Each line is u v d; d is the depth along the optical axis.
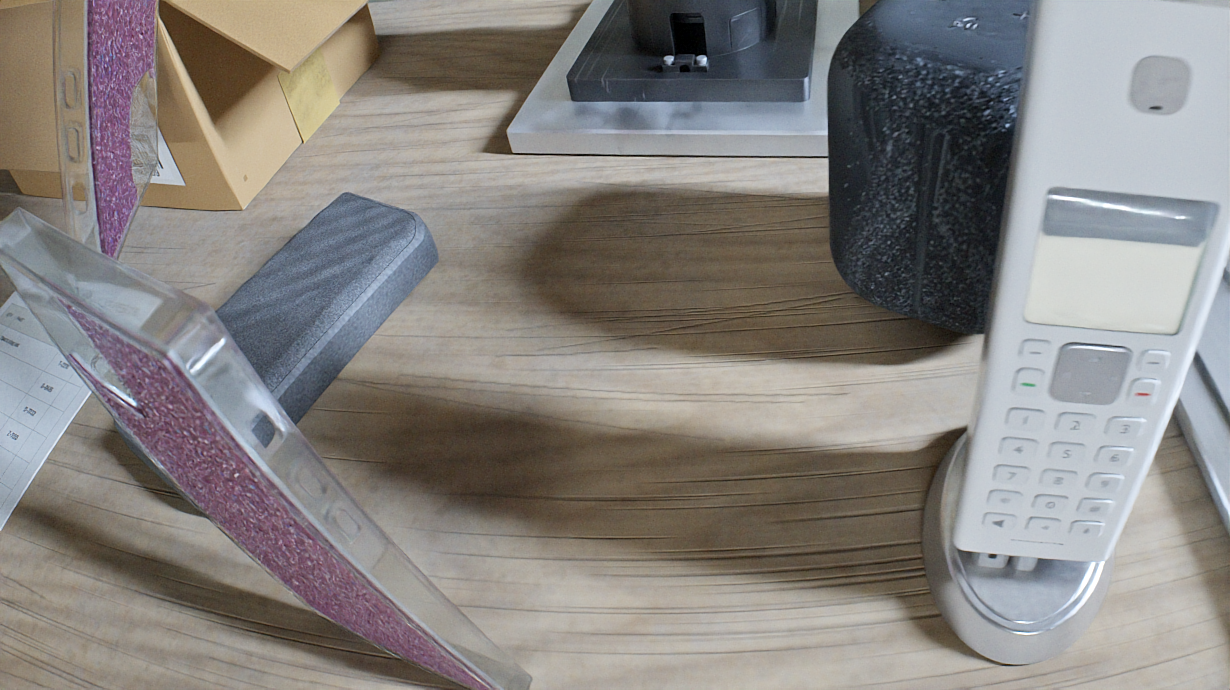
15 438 0.186
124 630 0.144
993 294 0.173
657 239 0.344
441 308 0.297
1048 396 0.165
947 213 0.248
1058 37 0.130
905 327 0.304
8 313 0.241
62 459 0.189
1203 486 0.236
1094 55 0.130
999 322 0.159
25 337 0.233
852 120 0.248
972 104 0.229
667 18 0.414
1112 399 0.162
